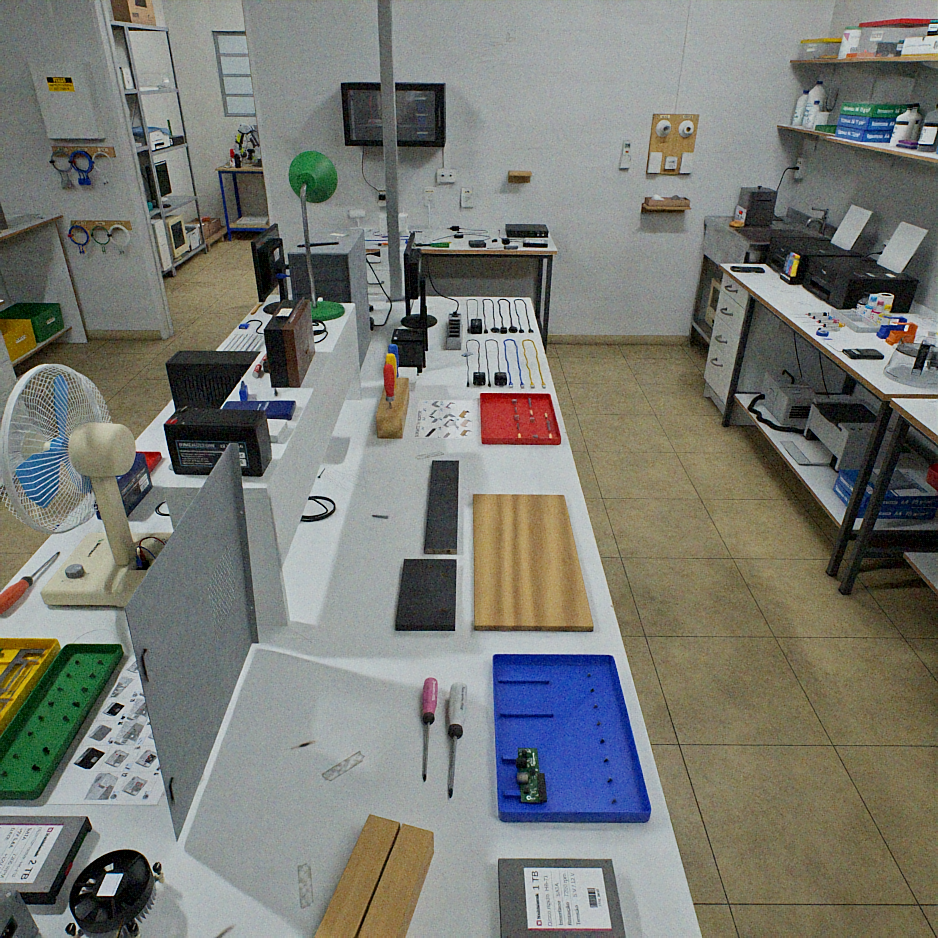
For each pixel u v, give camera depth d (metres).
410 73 4.185
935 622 2.516
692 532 2.988
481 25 4.065
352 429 2.013
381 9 2.573
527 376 2.374
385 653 1.247
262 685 1.179
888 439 2.952
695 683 2.253
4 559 2.774
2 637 1.271
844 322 2.958
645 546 2.897
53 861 0.889
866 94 3.693
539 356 2.540
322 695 1.162
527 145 4.380
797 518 3.091
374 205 4.555
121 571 1.376
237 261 7.010
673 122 4.302
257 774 1.031
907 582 2.711
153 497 1.686
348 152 4.398
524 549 1.495
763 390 3.638
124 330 4.959
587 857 0.928
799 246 3.582
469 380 2.338
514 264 4.744
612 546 2.894
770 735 2.080
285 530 1.279
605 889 0.866
